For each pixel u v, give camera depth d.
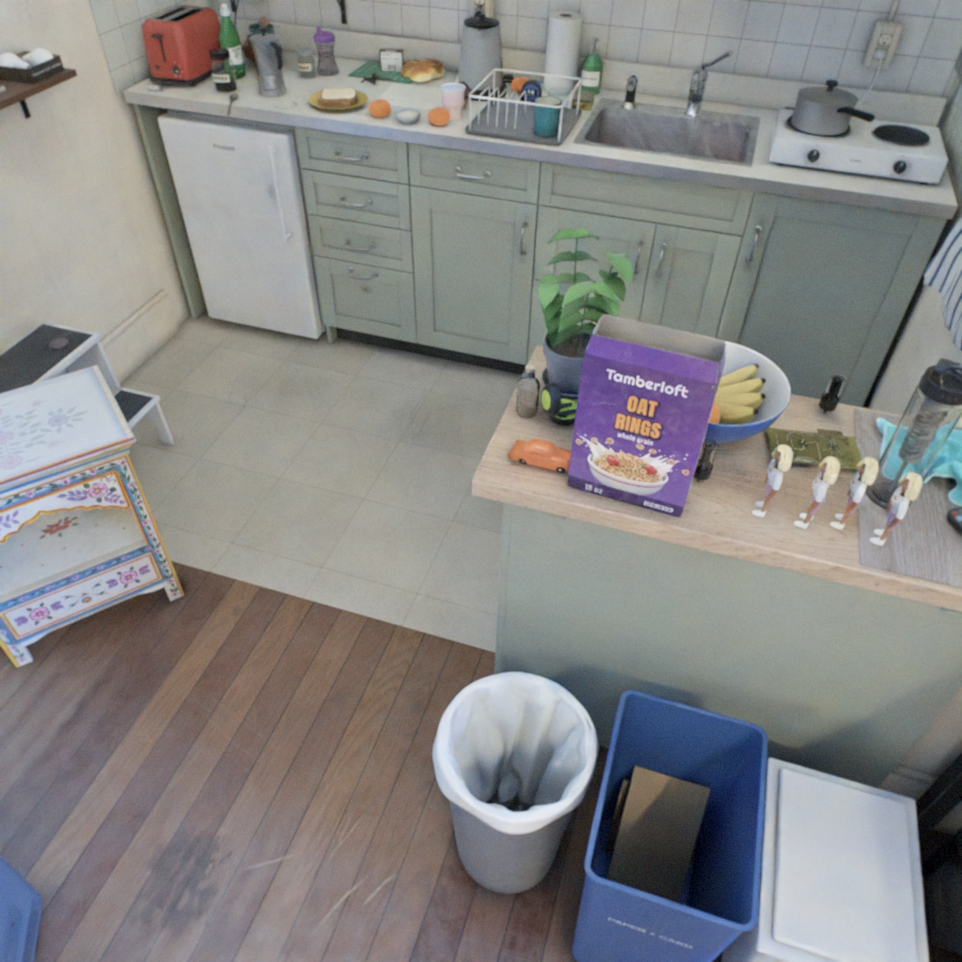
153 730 1.934
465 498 2.539
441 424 2.809
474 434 2.772
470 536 2.419
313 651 2.108
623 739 1.572
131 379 2.972
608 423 1.160
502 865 1.534
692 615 1.493
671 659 1.604
